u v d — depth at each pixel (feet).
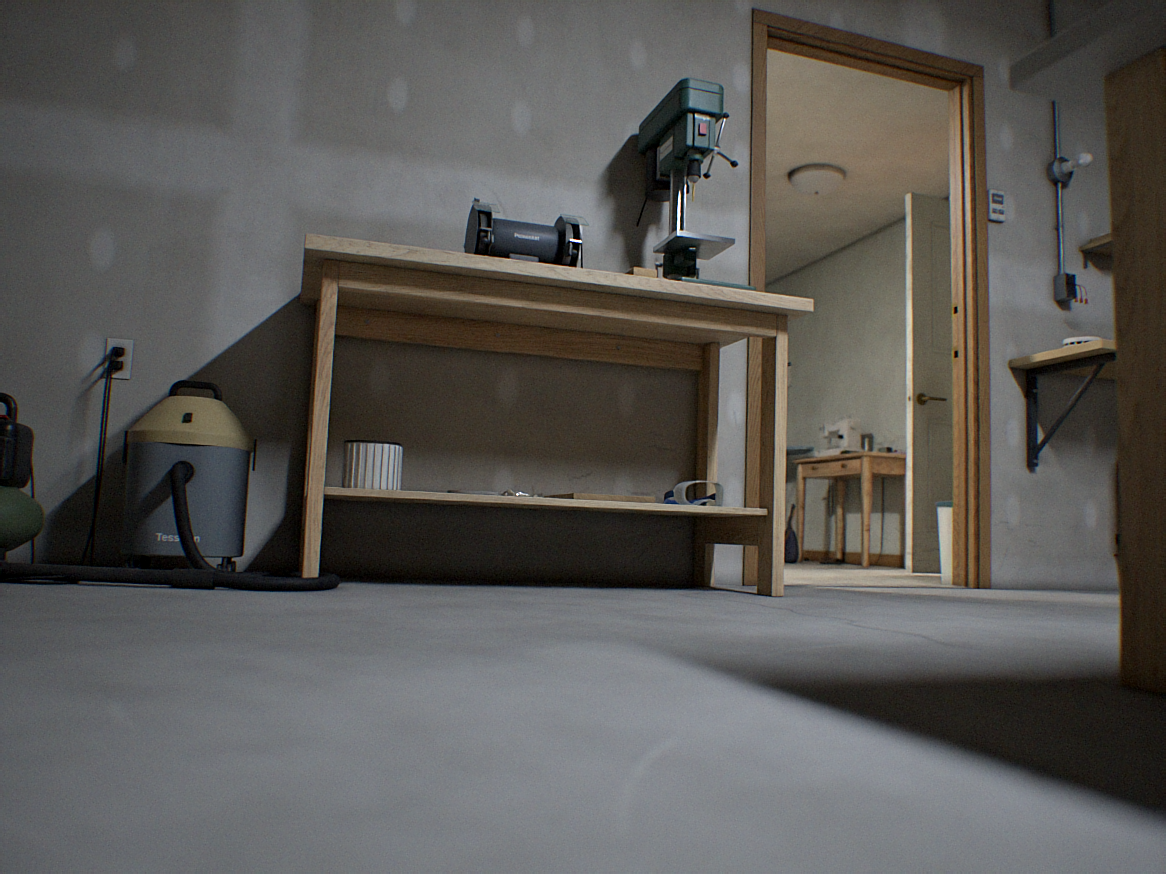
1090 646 4.924
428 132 9.599
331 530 8.953
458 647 4.045
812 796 1.877
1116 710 2.960
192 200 8.801
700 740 2.372
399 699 2.772
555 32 10.152
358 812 1.659
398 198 9.440
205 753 2.019
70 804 1.605
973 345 11.598
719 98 9.173
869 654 4.318
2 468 6.953
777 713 2.776
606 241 10.127
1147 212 3.503
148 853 1.393
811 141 17.136
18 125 8.359
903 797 1.885
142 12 8.791
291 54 9.216
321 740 2.200
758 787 1.935
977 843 1.596
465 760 2.074
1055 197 12.267
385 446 7.990
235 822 1.565
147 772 1.841
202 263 8.783
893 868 1.464
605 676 3.387
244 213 8.945
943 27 11.913
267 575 7.405
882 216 20.933
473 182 9.707
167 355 8.615
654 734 2.425
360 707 2.623
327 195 9.214
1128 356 3.553
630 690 3.102
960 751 2.322
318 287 8.363
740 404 10.474
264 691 2.795
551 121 10.045
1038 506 11.713
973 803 1.849
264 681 2.969
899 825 1.693
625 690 3.098
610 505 8.135
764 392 8.846
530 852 1.490
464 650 3.954
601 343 9.865
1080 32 3.539
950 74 11.878
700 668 3.682
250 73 9.072
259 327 8.901
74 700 2.504
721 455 10.344
